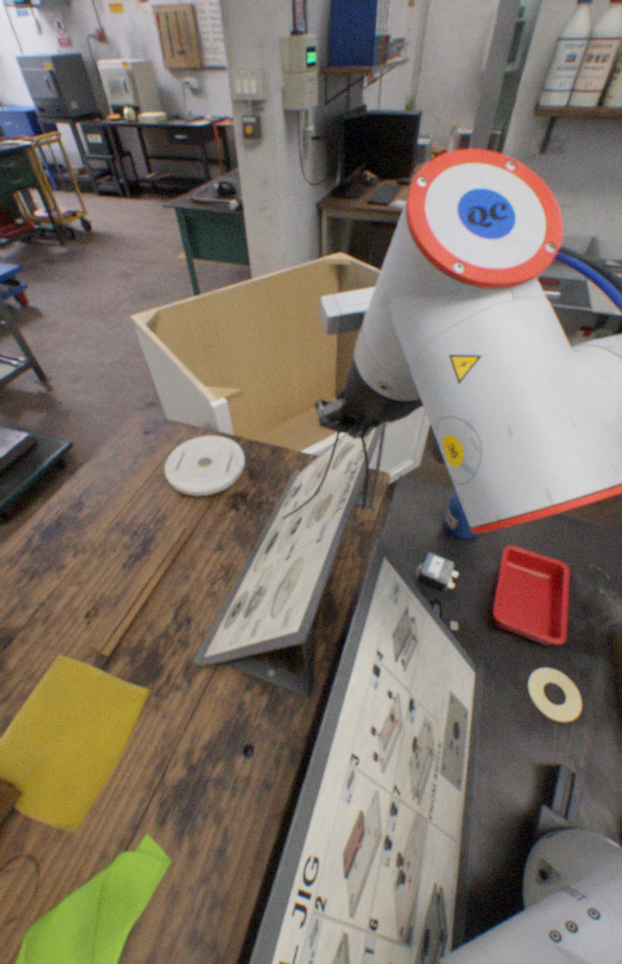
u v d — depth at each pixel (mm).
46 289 3634
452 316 207
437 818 476
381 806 403
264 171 1898
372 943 358
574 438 185
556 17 1305
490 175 208
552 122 1464
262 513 870
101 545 823
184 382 1177
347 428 448
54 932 459
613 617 704
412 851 427
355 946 342
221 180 2694
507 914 472
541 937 312
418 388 239
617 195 1545
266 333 1716
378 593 470
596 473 182
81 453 2201
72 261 4072
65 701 630
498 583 707
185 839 521
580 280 1544
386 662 456
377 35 2175
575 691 625
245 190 1983
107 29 4865
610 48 1241
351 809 370
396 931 385
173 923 472
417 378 235
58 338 3041
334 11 2134
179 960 453
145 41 4821
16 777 567
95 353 2888
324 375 2081
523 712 610
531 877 450
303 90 1883
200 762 575
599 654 663
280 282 1612
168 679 650
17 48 5334
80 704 627
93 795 552
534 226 203
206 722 609
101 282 3713
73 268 3949
